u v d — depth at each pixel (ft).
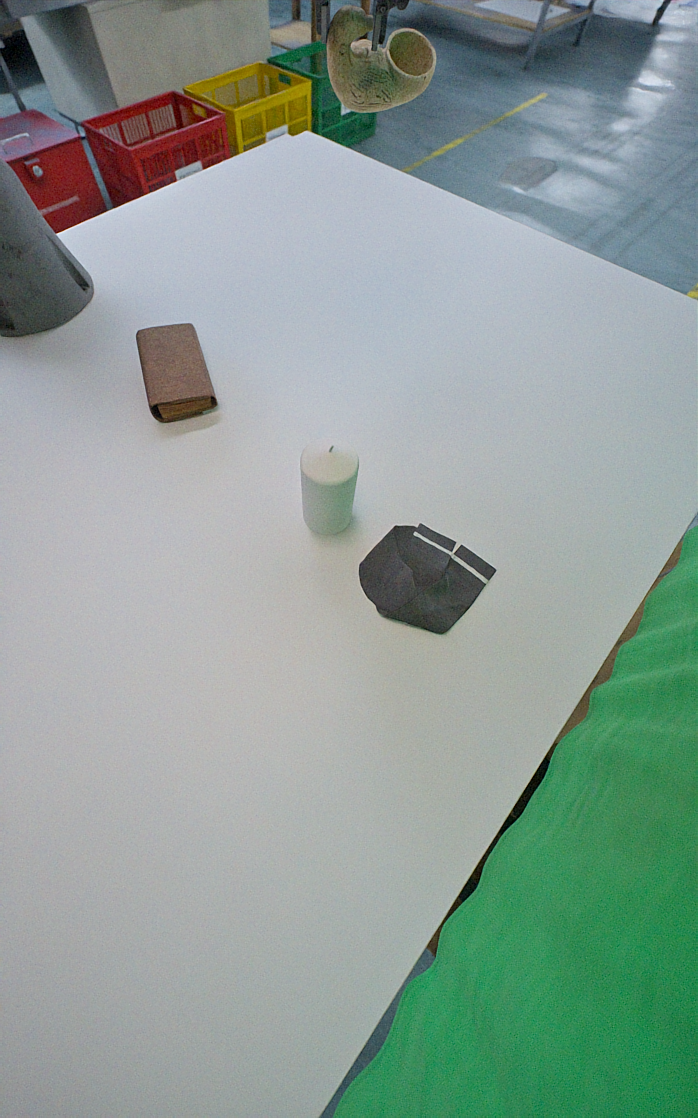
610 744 1.219
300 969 1.207
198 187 3.262
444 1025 0.986
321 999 1.179
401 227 3.024
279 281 2.714
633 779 1.054
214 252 2.858
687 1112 0.533
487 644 1.643
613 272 2.793
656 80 10.538
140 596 1.721
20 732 1.485
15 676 1.572
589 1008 0.734
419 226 3.032
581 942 0.829
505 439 2.122
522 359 2.396
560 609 1.712
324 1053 1.131
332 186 3.287
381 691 1.559
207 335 2.466
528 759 1.460
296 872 1.310
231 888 1.290
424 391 2.272
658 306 2.630
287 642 1.640
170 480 1.988
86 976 1.196
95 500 1.933
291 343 2.440
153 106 6.951
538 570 1.791
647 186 8.043
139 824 1.363
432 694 1.556
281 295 2.647
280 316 2.552
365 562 1.767
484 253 2.882
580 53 11.387
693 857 0.777
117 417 2.167
